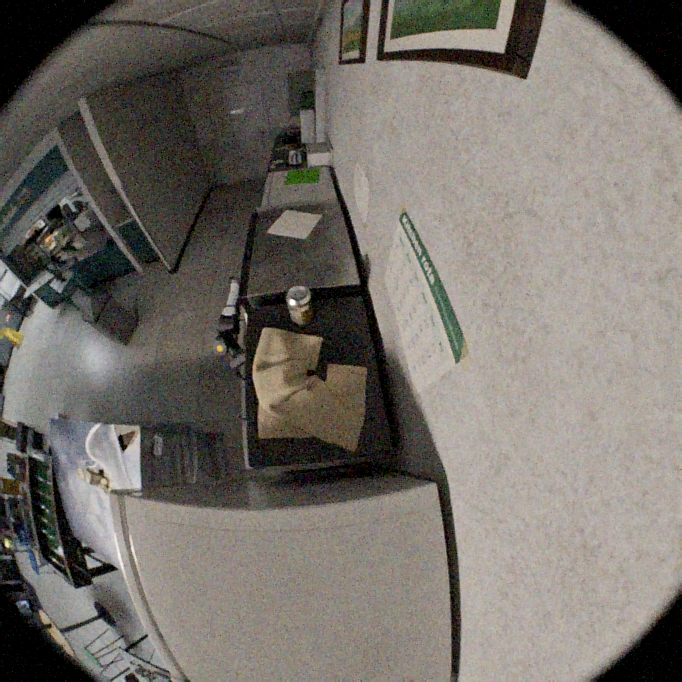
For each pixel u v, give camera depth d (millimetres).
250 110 2482
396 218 423
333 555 271
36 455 783
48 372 1940
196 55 879
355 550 276
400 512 303
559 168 88
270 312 690
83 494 713
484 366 235
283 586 241
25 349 2044
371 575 256
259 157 3402
